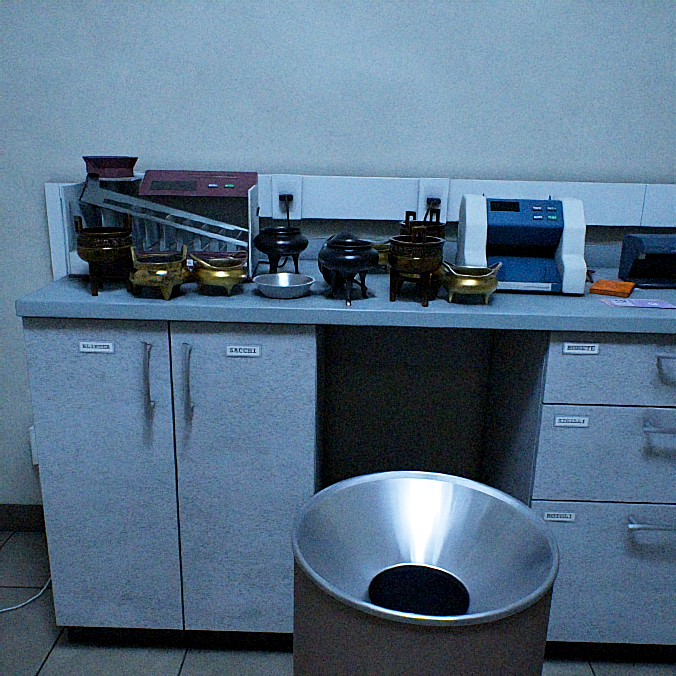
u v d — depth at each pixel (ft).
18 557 6.821
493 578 3.429
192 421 4.925
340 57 5.896
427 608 4.134
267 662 5.546
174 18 5.832
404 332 6.508
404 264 4.604
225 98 6.007
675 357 4.577
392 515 3.831
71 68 5.959
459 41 5.844
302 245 5.219
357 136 6.079
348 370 6.702
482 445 6.878
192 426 4.937
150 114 6.056
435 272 5.004
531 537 3.470
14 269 6.474
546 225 5.154
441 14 5.787
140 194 5.431
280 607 5.360
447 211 6.089
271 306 4.624
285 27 5.837
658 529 4.945
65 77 5.981
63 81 5.991
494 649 2.864
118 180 5.341
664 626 5.348
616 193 6.019
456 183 6.019
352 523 3.720
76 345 4.778
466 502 3.826
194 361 4.796
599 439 4.910
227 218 5.865
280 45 5.877
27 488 7.132
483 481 6.782
